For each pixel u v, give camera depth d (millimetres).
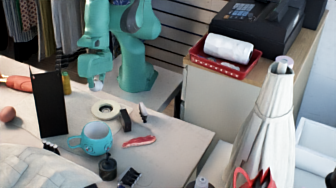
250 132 1504
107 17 1623
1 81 2096
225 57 2018
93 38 1598
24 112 1983
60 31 3010
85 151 1761
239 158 1583
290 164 1613
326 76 2722
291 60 1990
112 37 2897
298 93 2426
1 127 1906
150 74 2275
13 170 1516
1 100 2039
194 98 2162
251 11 2117
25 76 2108
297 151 1806
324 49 2635
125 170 1726
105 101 2037
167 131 1931
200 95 2135
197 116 2217
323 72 2717
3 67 2230
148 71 2225
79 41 1585
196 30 3104
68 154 1804
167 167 1774
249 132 1507
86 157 1796
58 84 1728
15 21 3176
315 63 2708
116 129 1924
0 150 1662
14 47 3348
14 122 1930
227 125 2162
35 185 1481
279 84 1395
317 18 2262
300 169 1840
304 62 2087
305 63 2231
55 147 1742
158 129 1938
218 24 2104
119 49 3028
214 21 2106
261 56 2082
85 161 1780
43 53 3324
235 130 2157
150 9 2015
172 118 1996
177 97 2399
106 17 1618
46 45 3229
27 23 3125
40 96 1738
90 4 1597
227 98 2073
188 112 2229
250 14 2040
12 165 1526
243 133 1576
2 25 3334
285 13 2067
